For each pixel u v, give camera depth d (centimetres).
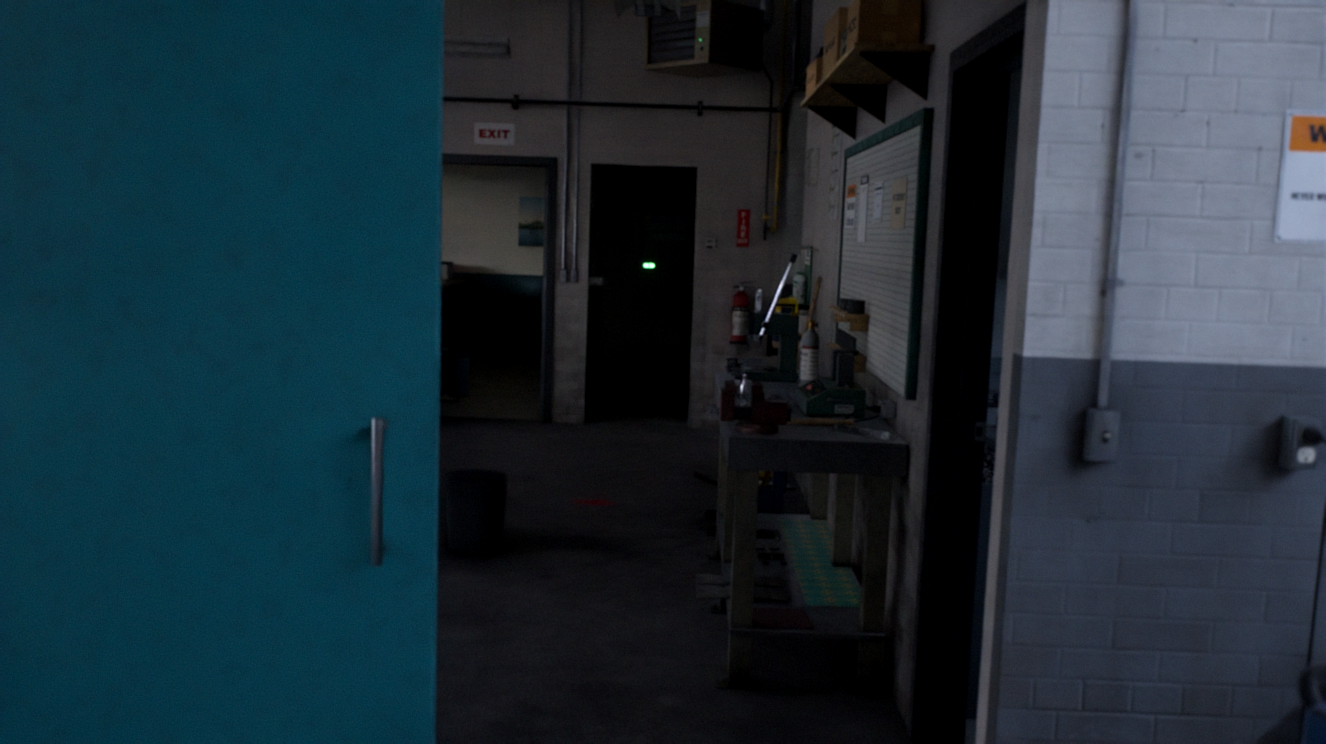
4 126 225.3
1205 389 234.3
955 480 359.7
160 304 229.0
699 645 451.7
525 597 502.9
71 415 231.9
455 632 456.5
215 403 231.2
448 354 628.7
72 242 227.8
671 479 754.6
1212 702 242.1
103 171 226.0
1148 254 231.2
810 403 441.6
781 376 544.9
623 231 1150.9
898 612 404.5
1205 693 241.9
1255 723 242.5
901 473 394.6
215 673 237.9
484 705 387.9
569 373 951.9
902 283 406.0
